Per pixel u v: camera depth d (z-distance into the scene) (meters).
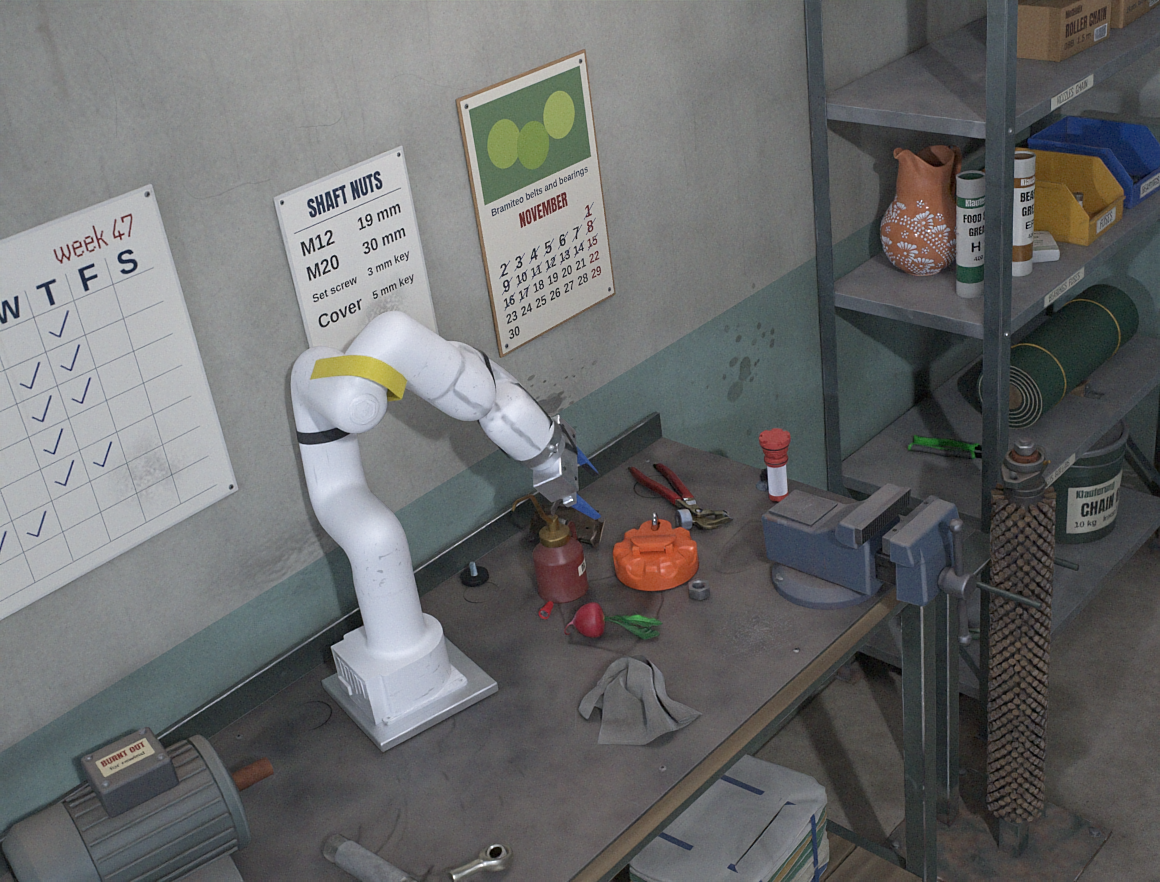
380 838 1.744
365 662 1.908
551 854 1.685
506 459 2.280
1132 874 2.682
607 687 1.881
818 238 2.757
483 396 1.830
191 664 1.923
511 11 2.049
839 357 2.947
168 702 1.911
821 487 3.027
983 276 2.682
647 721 1.844
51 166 1.603
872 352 3.041
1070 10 2.628
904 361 3.153
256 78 1.769
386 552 1.833
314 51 1.821
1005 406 2.654
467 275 2.116
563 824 1.726
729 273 2.594
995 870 2.719
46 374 1.653
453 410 1.829
